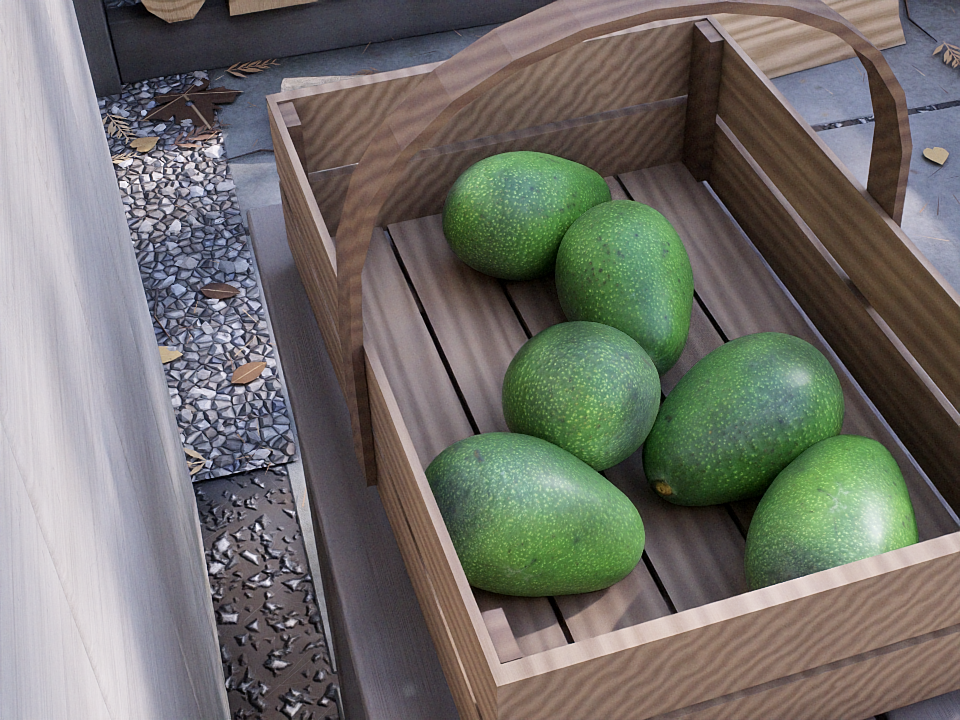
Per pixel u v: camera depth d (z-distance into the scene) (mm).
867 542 552
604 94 797
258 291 1533
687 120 824
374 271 779
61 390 468
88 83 956
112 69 1800
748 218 793
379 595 639
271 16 1835
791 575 554
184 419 1391
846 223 684
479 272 776
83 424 513
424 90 546
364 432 633
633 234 687
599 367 602
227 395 1418
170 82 1842
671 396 635
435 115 535
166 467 959
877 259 664
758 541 571
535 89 780
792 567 555
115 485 585
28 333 417
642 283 676
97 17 1748
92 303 649
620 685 497
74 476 457
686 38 789
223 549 1280
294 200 722
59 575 391
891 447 674
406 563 628
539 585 586
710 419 613
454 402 704
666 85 806
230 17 1821
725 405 613
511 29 541
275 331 772
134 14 1798
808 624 510
